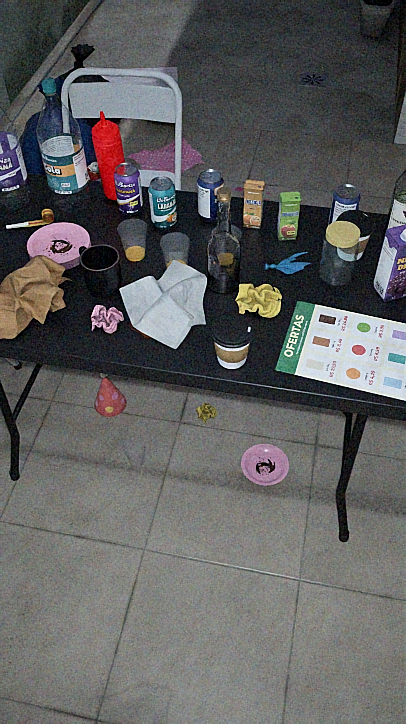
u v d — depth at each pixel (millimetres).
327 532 1909
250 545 1888
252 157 3124
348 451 1615
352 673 1666
